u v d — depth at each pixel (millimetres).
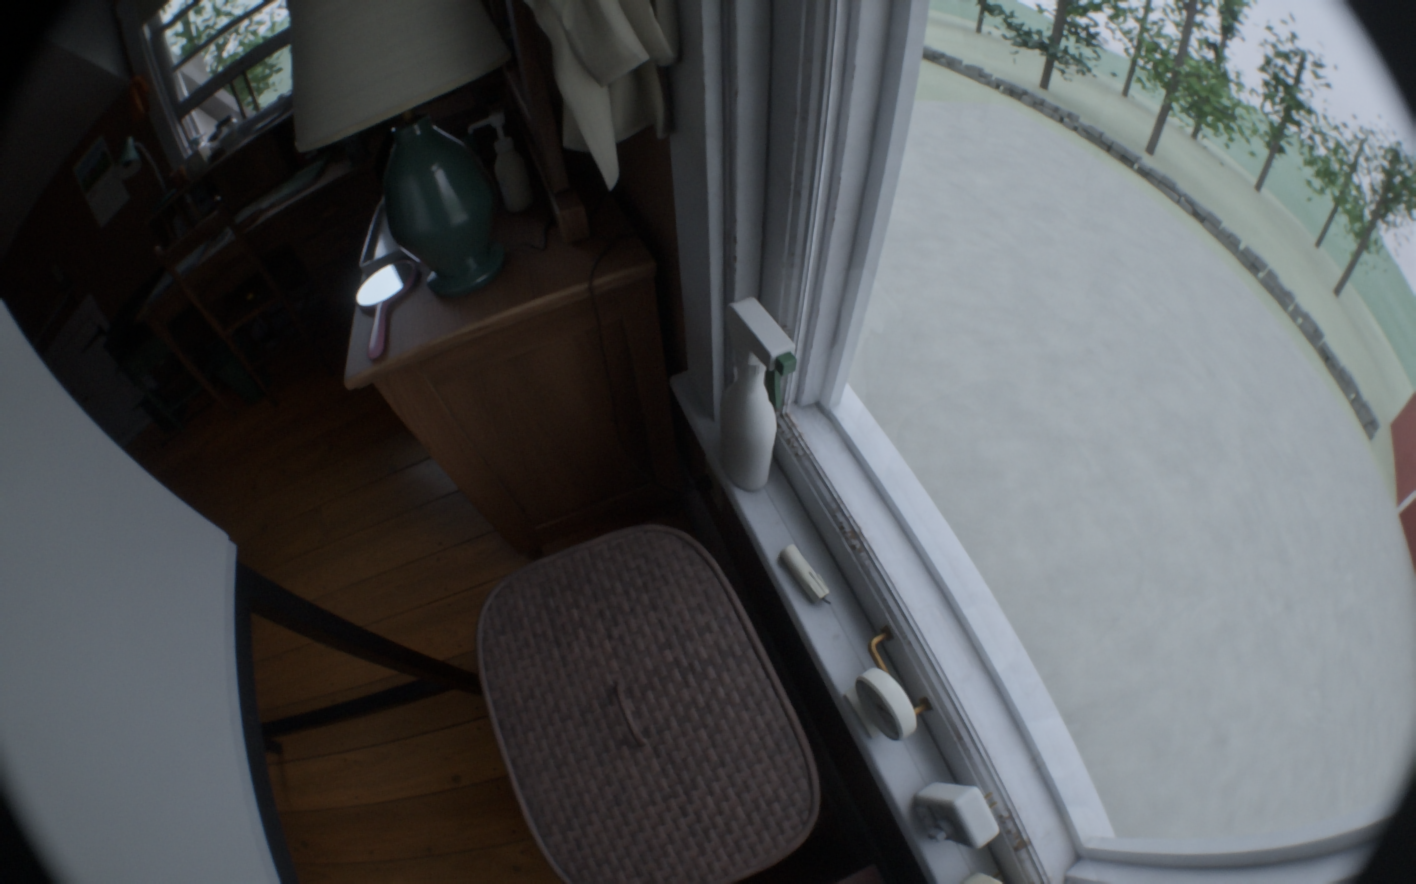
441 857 789
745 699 520
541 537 1092
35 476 95
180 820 126
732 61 300
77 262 776
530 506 989
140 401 1557
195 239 913
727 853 418
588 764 479
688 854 419
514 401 745
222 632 296
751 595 1012
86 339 1045
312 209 1204
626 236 656
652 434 957
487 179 532
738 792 459
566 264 630
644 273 628
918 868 521
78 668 97
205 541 316
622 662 547
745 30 276
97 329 1084
